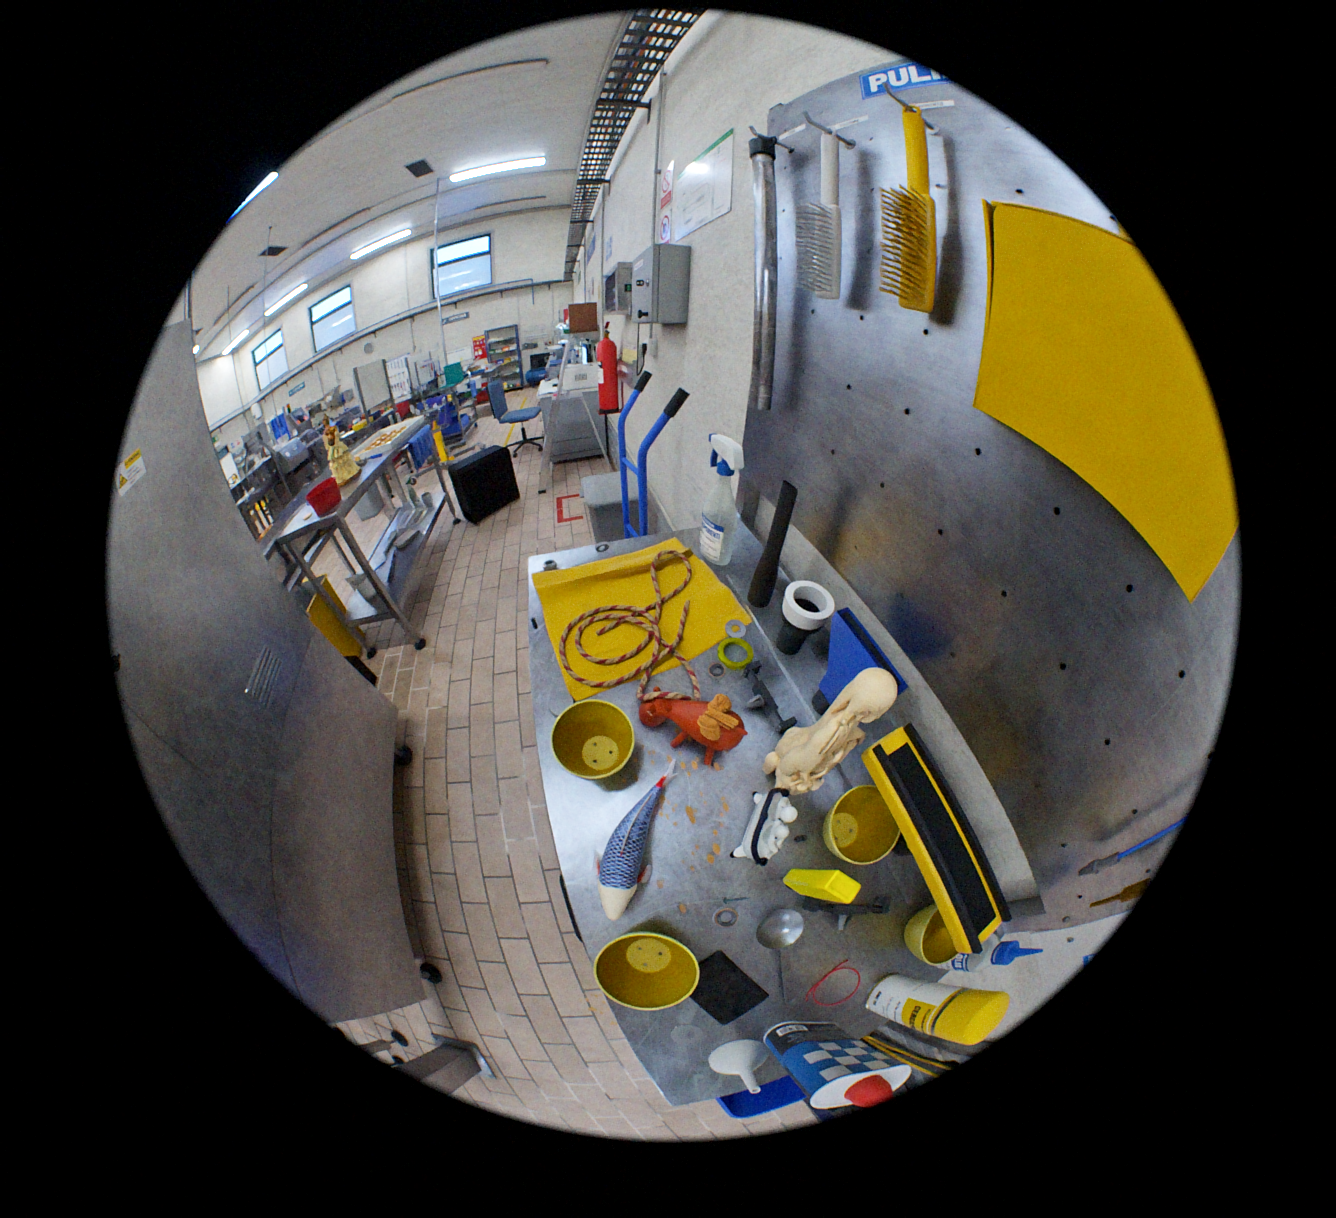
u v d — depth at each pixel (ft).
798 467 1.635
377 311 12.653
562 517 7.673
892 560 1.158
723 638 1.767
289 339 8.535
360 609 3.923
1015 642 0.637
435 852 2.327
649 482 5.677
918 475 0.944
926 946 0.406
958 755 0.942
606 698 1.479
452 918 1.704
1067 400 0.280
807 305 1.145
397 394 18.376
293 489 6.683
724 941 0.667
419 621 5.062
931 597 0.987
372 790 2.069
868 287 0.798
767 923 0.706
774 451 1.809
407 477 5.917
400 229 7.528
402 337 15.444
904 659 1.294
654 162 1.773
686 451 3.618
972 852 0.465
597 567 2.159
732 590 2.047
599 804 1.102
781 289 1.249
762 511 2.367
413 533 5.397
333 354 12.634
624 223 3.705
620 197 3.492
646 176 2.258
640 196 2.688
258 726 0.872
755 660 1.665
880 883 0.757
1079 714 0.360
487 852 2.534
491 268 14.993
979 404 0.560
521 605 5.543
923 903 0.612
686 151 1.325
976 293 0.425
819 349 1.204
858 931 0.606
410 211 6.104
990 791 0.726
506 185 7.788
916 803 0.670
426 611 5.259
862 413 1.114
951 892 0.385
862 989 0.358
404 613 5.163
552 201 11.720
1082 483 0.349
